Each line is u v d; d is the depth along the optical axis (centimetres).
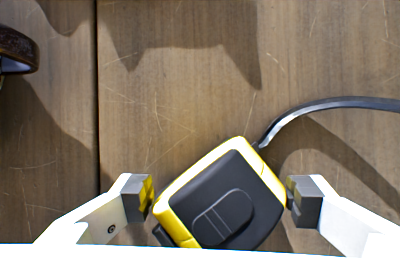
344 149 13.8
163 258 5.1
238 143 9.2
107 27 15.0
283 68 14.2
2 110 15.3
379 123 13.7
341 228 7.5
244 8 14.5
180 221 8.1
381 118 13.7
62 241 6.5
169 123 14.6
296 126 14.0
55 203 14.9
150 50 14.8
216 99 14.4
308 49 14.1
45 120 15.1
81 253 5.3
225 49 14.5
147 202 10.1
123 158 14.7
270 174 9.4
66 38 15.2
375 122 13.7
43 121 15.1
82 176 14.8
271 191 8.6
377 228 6.4
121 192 8.8
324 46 14.1
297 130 14.0
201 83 14.5
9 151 15.2
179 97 14.6
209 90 14.5
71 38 15.2
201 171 8.9
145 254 5.2
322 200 8.0
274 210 8.2
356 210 7.2
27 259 5.2
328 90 14.0
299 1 14.3
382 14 13.9
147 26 14.9
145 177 9.8
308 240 13.8
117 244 14.5
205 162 11.3
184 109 14.5
